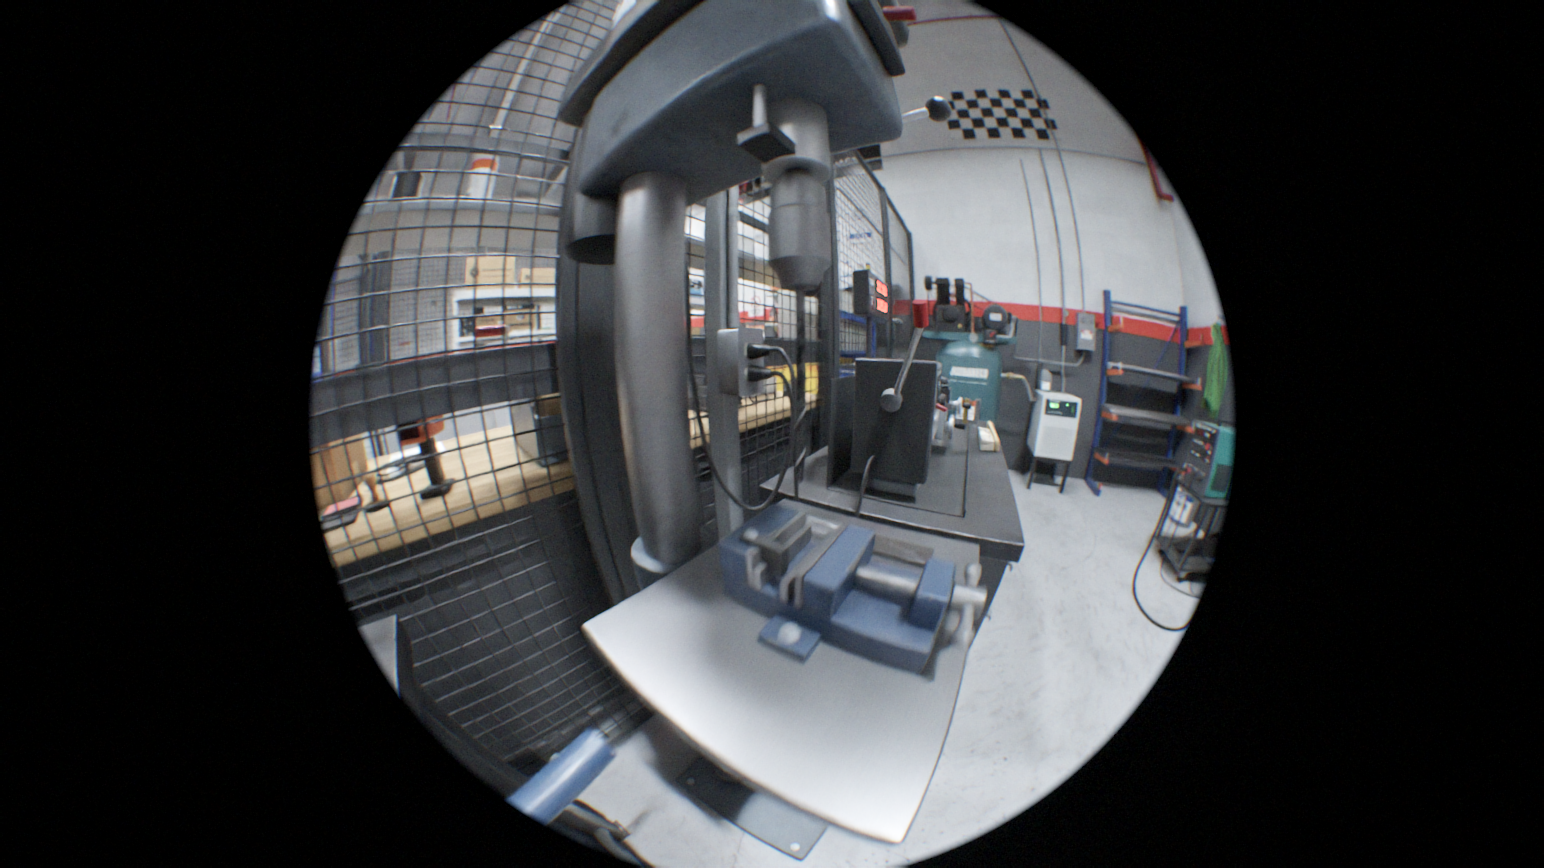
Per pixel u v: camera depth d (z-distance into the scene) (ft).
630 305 0.834
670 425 0.945
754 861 0.815
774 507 0.932
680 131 0.564
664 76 0.451
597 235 0.851
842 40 0.282
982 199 7.395
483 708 1.094
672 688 0.486
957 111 6.602
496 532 1.448
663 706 0.439
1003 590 3.871
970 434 3.523
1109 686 1.431
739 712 0.443
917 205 8.744
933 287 8.488
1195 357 3.481
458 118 6.101
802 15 0.250
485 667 1.236
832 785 0.282
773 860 0.828
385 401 0.815
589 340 1.601
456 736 0.386
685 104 0.466
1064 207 5.770
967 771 1.383
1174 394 4.570
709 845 0.949
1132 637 1.840
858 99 0.448
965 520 1.654
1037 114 4.890
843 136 0.603
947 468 2.460
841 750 0.351
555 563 1.870
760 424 3.603
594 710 1.960
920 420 1.771
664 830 1.032
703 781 1.560
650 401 0.900
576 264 1.460
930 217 8.621
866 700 0.455
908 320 9.161
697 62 0.392
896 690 0.466
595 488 1.768
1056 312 6.970
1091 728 1.092
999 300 8.039
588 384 1.637
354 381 0.631
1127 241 4.662
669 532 1.001
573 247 0.903
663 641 0.615
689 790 1.447
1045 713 1.629
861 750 0.345
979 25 4.002
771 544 0.709
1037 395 7.254
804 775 0.306
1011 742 1.496
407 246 1.012
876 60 0.384
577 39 5.211
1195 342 3.298
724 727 0.407
